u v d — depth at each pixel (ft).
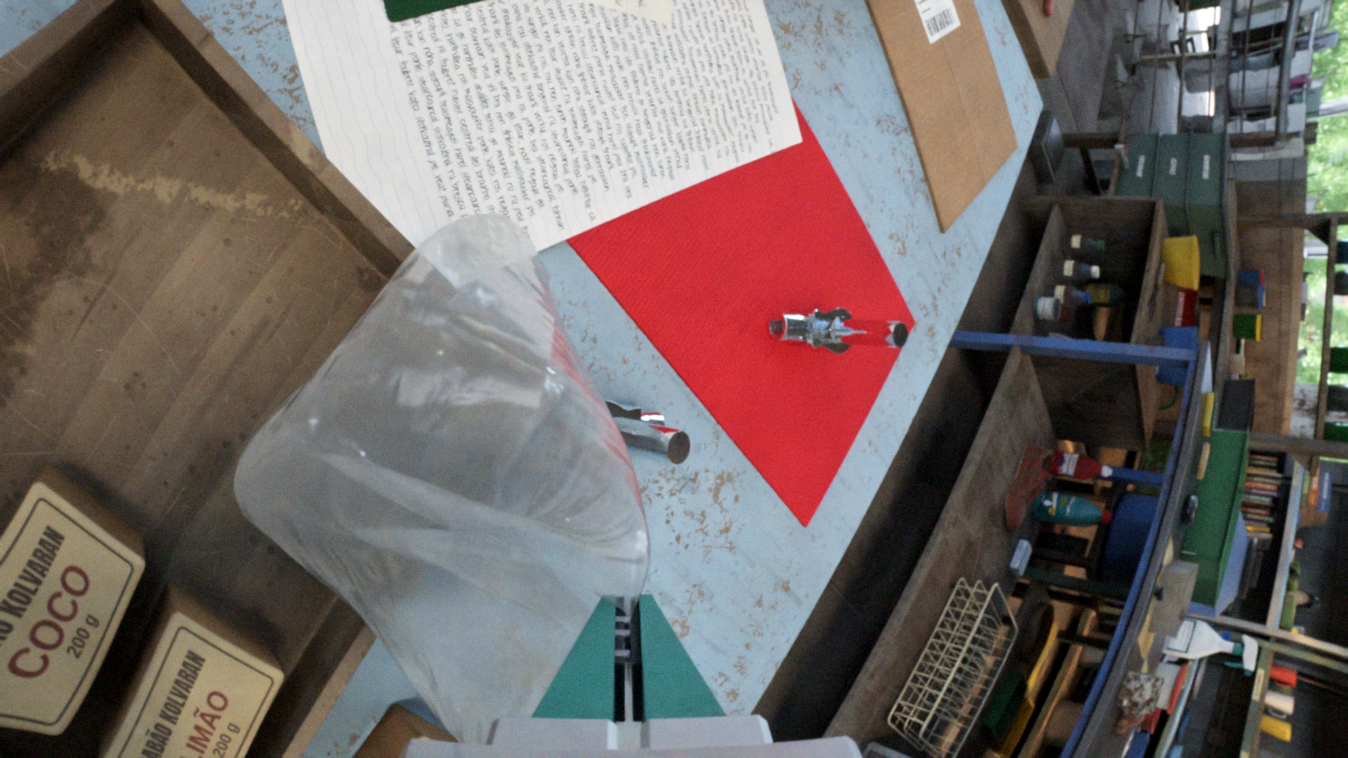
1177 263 6.306
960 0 2.008
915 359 1.935
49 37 0.579
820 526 1.730
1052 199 7.611
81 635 0.645
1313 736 8.151
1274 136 7.214
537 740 0.346
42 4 0.665
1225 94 26.550
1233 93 27.031
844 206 1.672
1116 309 8.441
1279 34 27.824
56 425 0.716
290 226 0.918
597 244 1.257
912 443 6.730
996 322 7.715
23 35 0.657
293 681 0.929
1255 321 7.114
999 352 6.992
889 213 1.808
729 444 1.509
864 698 5.029
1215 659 9.470
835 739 0.311
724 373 1.470
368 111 0.989
